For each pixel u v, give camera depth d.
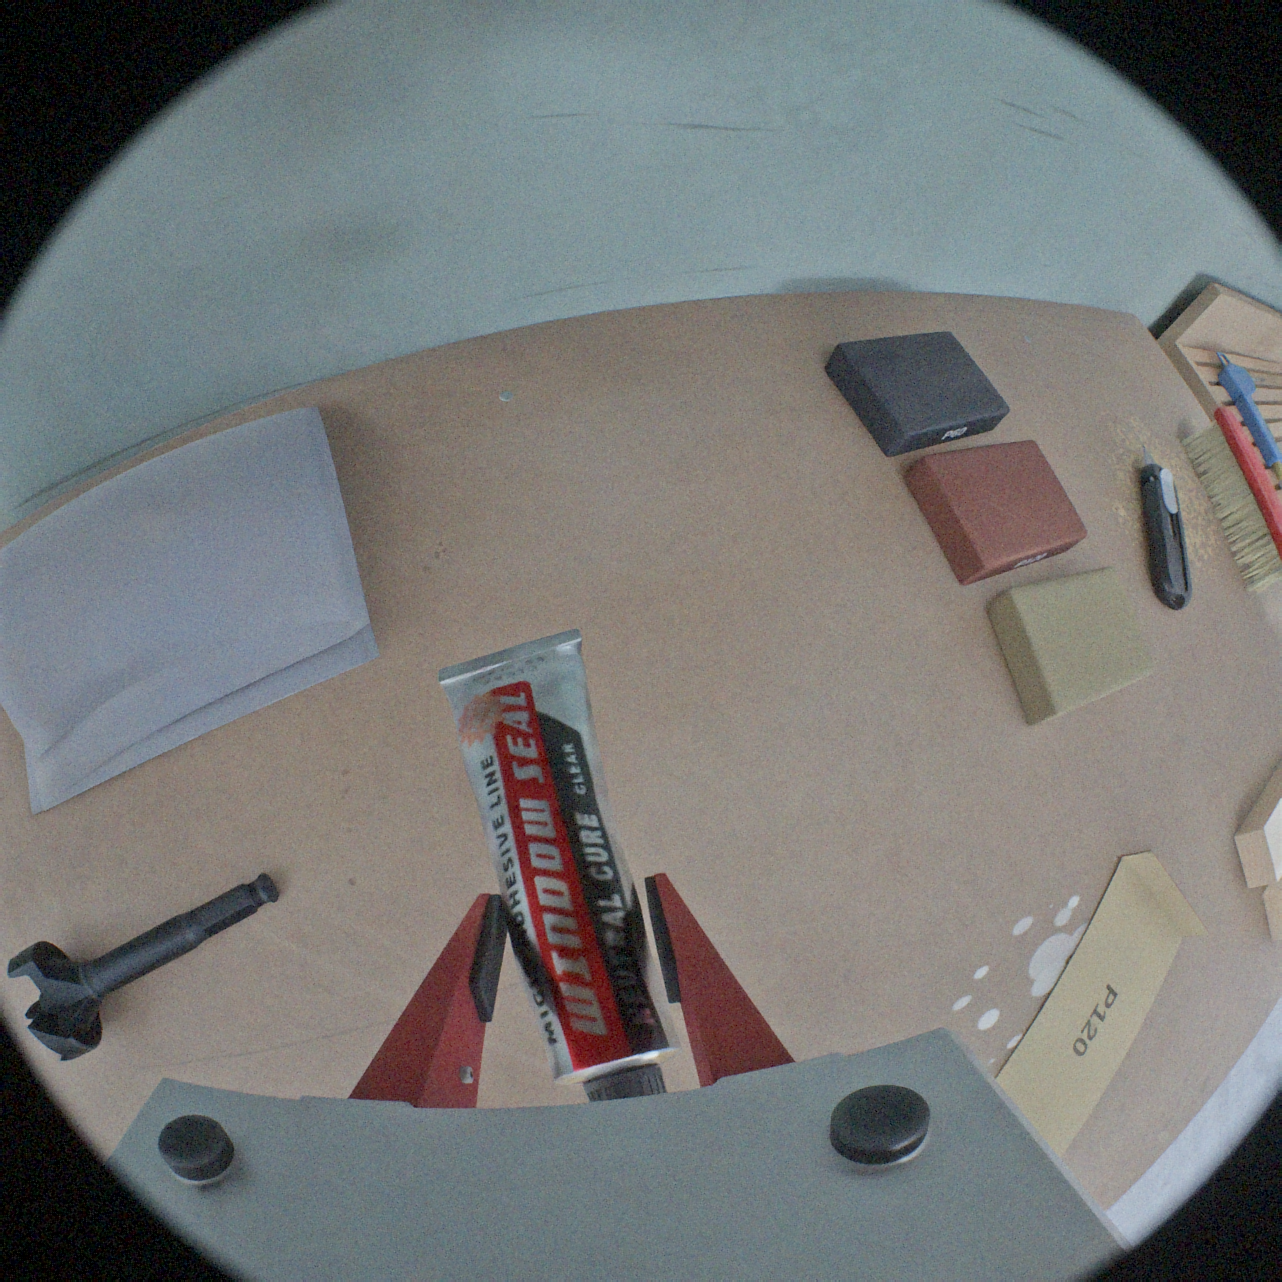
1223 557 0.406
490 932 0.109
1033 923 0.277
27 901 0.188
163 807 0.223
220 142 0.147
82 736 0.212
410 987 0.225
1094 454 0.398
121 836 0.214
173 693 0.225
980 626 0.324
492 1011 0.096
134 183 0.137
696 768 0.274
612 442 0.317
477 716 0.144
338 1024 0.213
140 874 0.211
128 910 0.204
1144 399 0.450
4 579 0.182
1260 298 0.525
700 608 0.297
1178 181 0.305
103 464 0.258
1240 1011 0.280
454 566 0.282
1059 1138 0.238
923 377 0.343
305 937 0.222
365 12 0.124
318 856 0.234
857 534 0.326
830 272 0.374
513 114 0.202
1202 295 0.458
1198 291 0.490
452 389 0.312
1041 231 0.367
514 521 0.294
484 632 0.276
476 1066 0.085
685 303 0.361
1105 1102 0.249
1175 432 0.447
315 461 0.245
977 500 0.319
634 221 0.289
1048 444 0.387
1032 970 0.269
